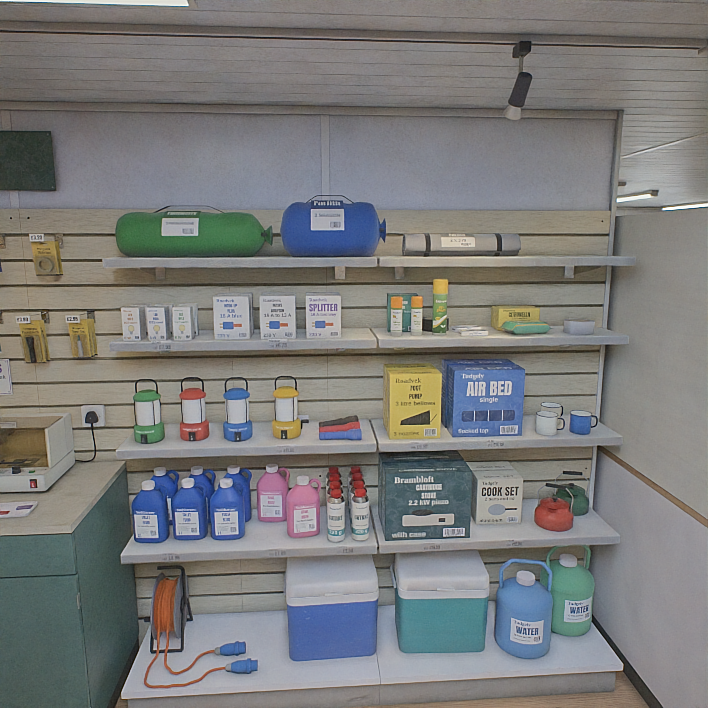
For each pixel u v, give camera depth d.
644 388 2.296
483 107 2.330
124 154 2.286
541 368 2.557
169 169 2.308
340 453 2.560
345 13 1.379
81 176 2.289
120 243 2.118
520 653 2.350
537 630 2.327
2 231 2.286
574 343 2.232
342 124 2.326
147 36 1.476
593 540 2.327
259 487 2.421
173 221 2.104
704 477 1.951
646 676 2.312
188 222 2.104
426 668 2.307
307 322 2.174
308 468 2.562
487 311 2.492
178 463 2.513
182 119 2.278
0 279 2.319
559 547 2.510
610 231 2.464
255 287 2.400
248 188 2.344
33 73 1.860
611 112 2.385
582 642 2.457
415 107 2.325
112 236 2.333
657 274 2.198
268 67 1.799
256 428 2.405
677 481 2.096
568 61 1.744
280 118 2.304
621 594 2.492
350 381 2.503
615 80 1.948
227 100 2.216
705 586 1.954
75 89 2.056
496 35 1.510
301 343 2.153
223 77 1.907
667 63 1.764
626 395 2.428
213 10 1.365
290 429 2.260
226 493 2.274
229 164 2.322
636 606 2.377
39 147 2.236
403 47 1.618
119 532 2.377
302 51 1.650
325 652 2.349
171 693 2.201
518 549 2.712
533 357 2.545
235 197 2.347
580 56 1.697
